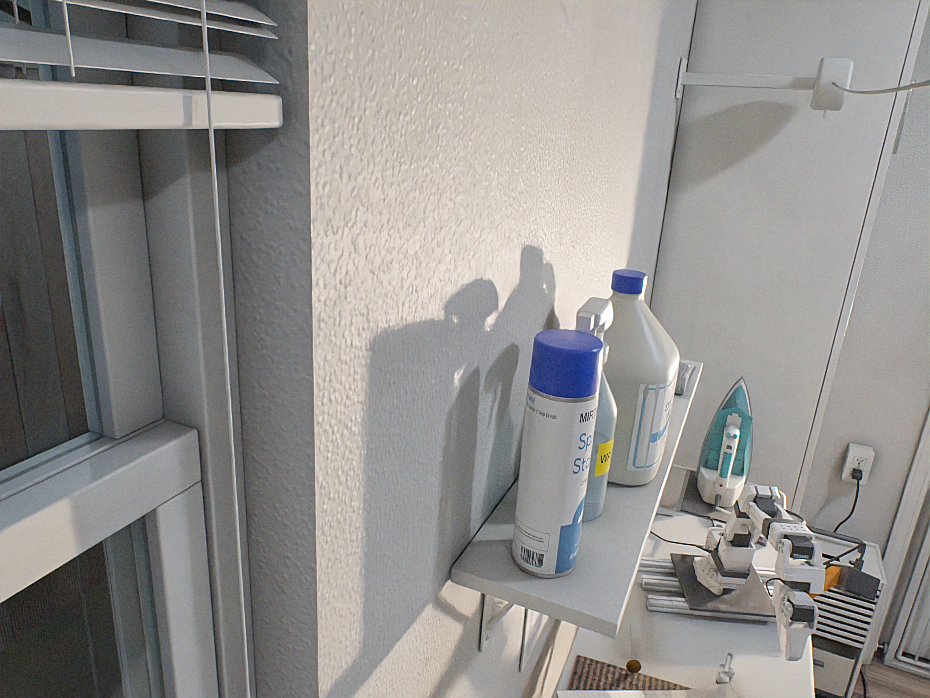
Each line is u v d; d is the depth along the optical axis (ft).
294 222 1.211
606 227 3.518
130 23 1.113
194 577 1.380
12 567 1.005
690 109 5.179
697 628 3.946
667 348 2.728
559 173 2.550
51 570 1.069
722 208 5.283
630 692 3.465
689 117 5.197
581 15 2.433
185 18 0.919
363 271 1.389
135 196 1.190
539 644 3.979
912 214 6.436
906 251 6.540
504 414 2.479
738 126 5.078
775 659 3.752
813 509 7.592
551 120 2.342
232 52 1.164
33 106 0.741
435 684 2.327
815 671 7.160
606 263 3.694
